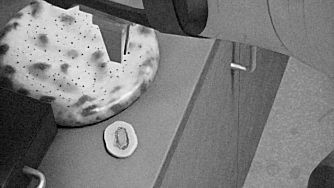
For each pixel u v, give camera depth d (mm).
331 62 541
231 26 614
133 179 1161
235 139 1768
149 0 629
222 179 1743
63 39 1274
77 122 1197
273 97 2109
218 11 610
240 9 598
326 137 2184
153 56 1243
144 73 1227
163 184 1302
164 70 1252
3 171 1097
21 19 1287
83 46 1267
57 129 1207
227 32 621
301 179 2124
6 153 1111
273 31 583
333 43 527
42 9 1297
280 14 562
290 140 2184
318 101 2242
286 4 552
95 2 702
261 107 1976
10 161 1105
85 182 1161
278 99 2251
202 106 1416
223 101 1563
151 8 631
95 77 1238
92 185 1158
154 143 1189
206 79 1396
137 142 1191
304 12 539
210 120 1500
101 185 1158
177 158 1344
